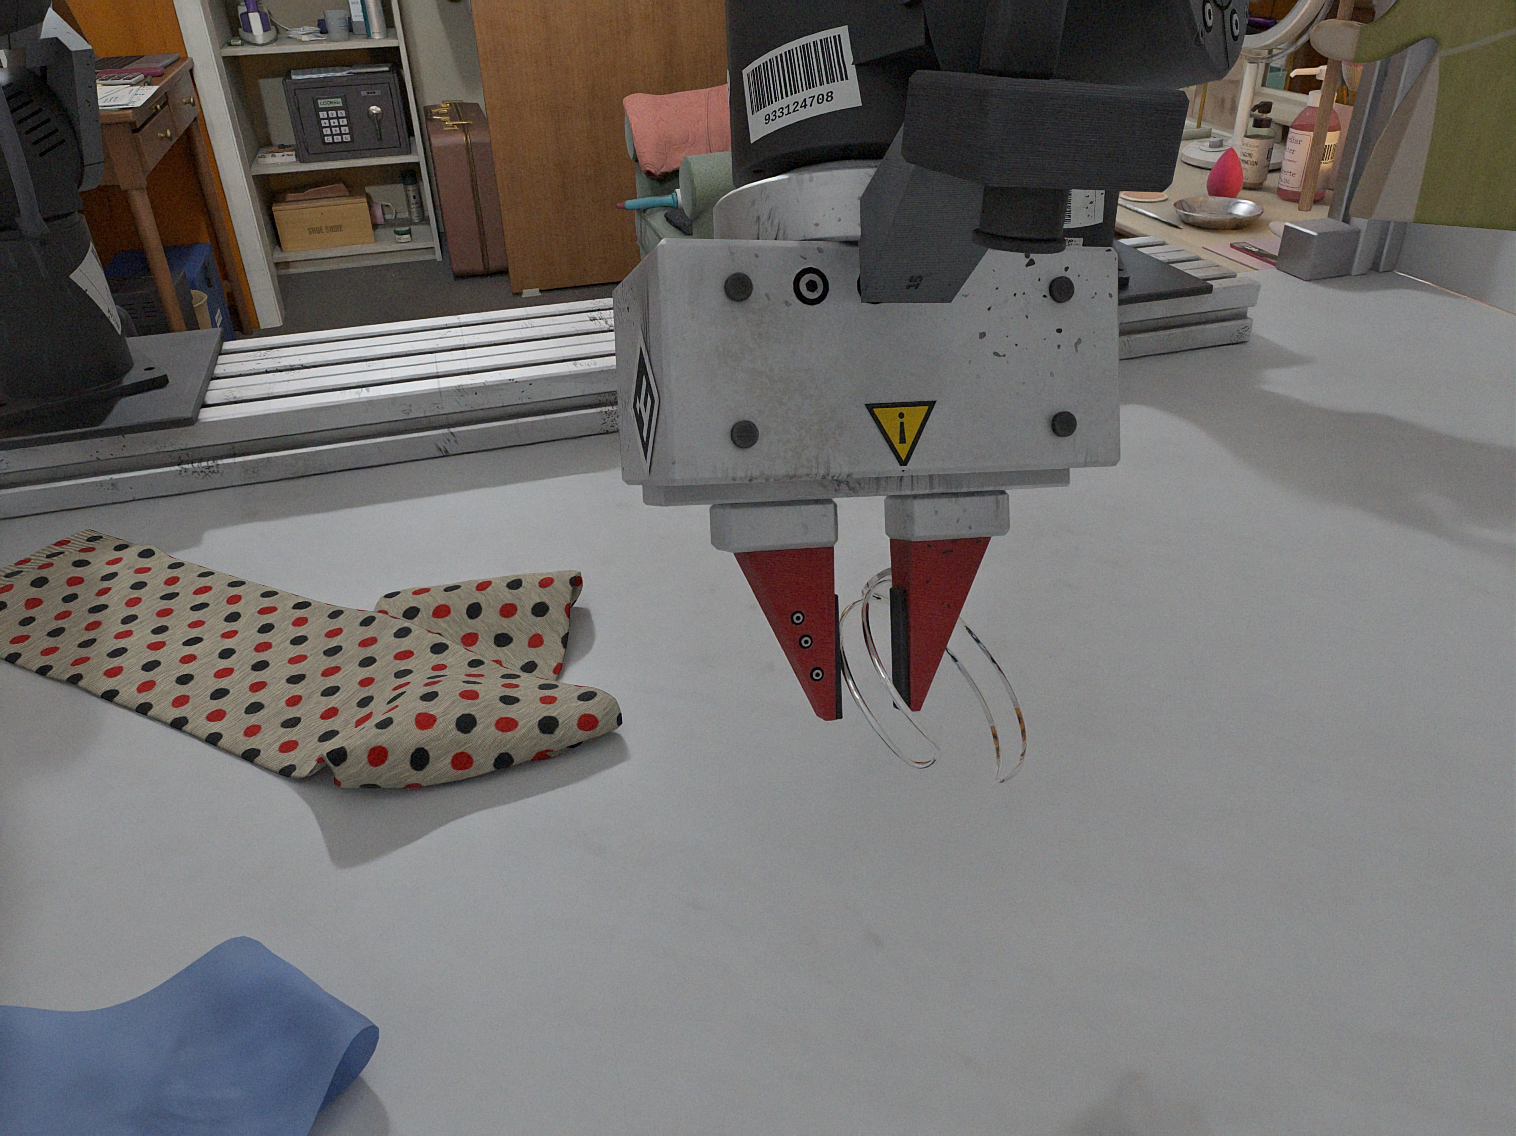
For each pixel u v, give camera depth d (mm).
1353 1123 274
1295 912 329
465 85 3968
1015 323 259
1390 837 354
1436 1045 291
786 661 442
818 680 279
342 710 416
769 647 450
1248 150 1351
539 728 389
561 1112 281
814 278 244
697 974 316
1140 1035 296
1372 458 581
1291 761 385
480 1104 283
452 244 3560
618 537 530
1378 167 423
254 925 335
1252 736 397
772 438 244
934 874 345
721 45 3295
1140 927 326
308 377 608
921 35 237
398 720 380
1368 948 318
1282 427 616
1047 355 262
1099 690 421
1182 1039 294
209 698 427
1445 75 399
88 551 522
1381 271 847
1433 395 649
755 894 340
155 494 574
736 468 242
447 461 606
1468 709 407
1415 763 383
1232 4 234
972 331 256
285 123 3866
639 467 271
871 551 513
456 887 346
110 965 323
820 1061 291
